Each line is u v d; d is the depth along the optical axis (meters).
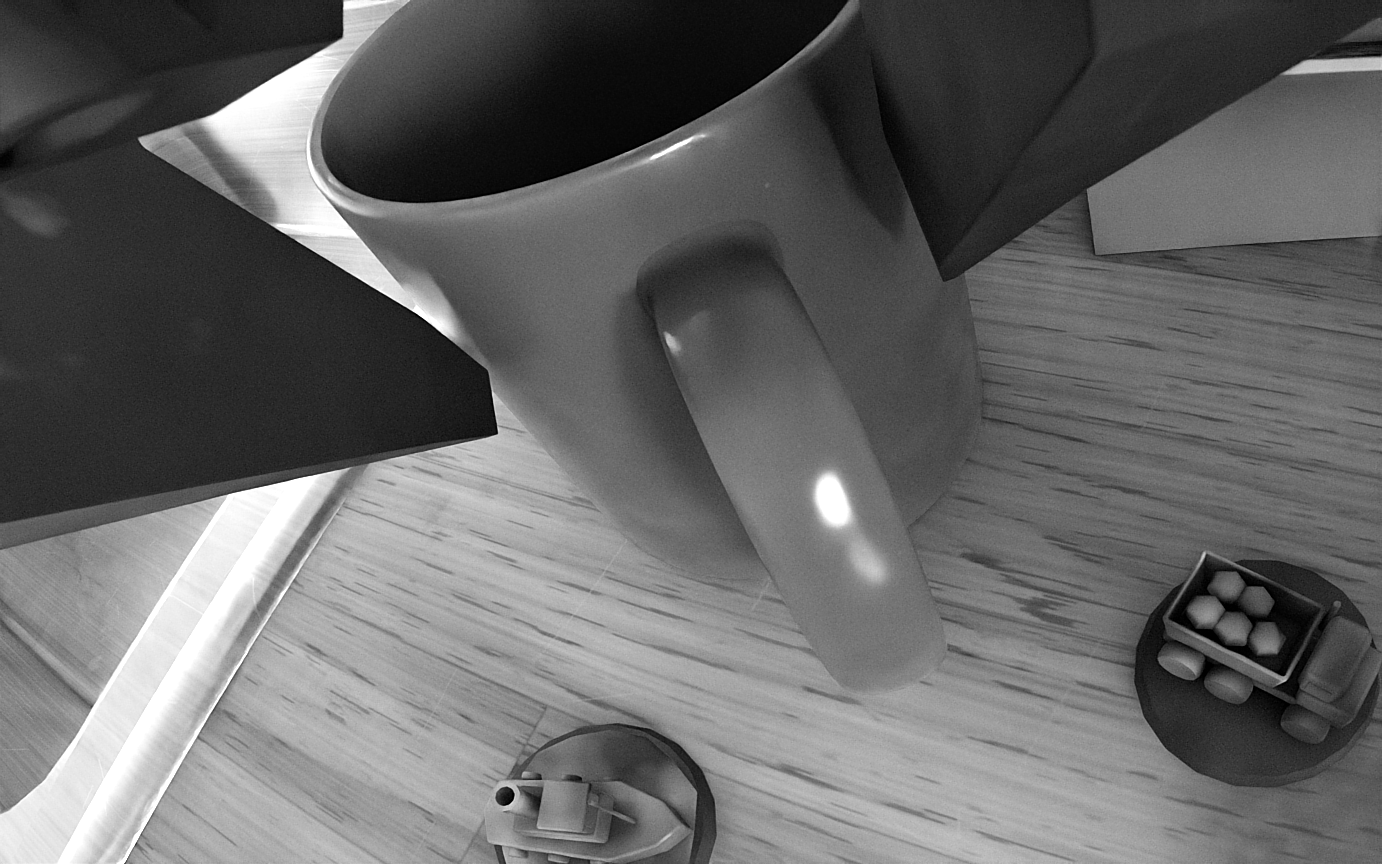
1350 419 0.146
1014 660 0.146
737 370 0.089
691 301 0.095
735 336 0.091
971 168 0.065
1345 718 0.109
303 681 0.191
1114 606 0.145
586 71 0.164
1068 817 0.128
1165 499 0.152
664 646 0.169
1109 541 0.151
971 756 0.139
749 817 0.145
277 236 0.100
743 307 0.092
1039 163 0.055
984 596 0.154
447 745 0.171
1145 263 0.181
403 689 0.182
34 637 0.492
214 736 0.190
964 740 0.141
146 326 0.081
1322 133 0.168
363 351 0.106
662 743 0.155
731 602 0.170
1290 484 0.144
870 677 0.106
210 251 0.091
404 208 0.101
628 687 0.166
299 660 0.195
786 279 0.096
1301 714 0.115
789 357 0.089
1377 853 0.107
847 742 0.147
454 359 0.122
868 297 0.120
